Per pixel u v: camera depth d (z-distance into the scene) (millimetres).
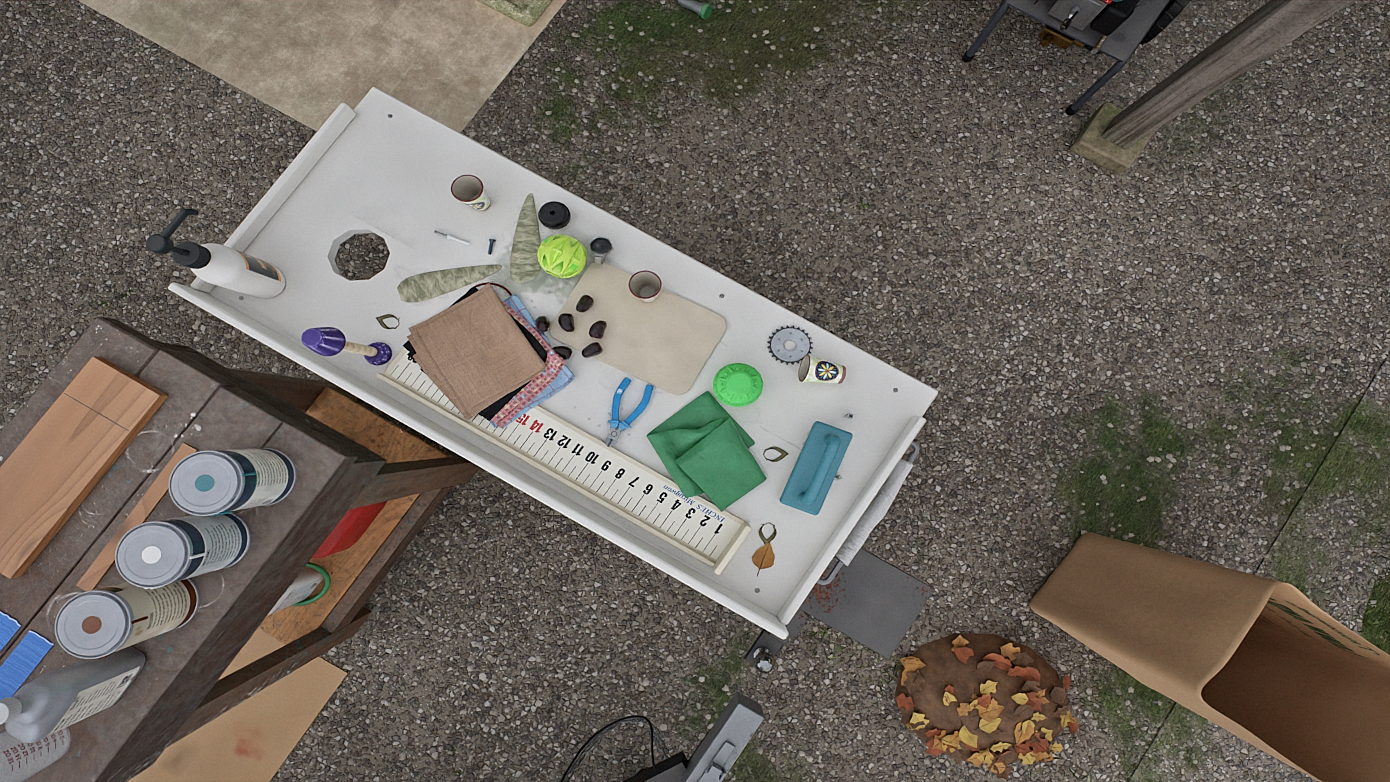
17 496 1002
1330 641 1361
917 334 1884
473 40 1980
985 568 1811
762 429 956
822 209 1924
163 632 962
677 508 935
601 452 943
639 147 1944
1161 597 1420
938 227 1919
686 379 959
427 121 1007
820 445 913
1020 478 1839
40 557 1011
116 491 1022
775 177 1935
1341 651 1395
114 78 1961
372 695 1770
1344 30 1991
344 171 997
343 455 1031
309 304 974
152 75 1965
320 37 1980
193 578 1008
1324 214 1927
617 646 1786
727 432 923
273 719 1759
